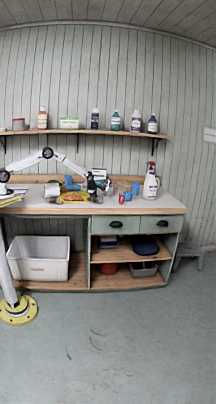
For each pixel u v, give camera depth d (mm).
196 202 2340
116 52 1653
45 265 1762
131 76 1763
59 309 1656
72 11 1265
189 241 2529
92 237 2071
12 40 1445
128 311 1692
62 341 1337
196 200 2331
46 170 1993
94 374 1085
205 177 2242
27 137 1851
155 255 1824
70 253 2314
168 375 1063
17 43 1470
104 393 939
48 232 2231
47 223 2192
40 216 1501
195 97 1899
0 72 1561
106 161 2042
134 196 1793
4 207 1406
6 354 1116
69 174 2024
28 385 915
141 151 2049
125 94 1829
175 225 1658
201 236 2532
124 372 1109
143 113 1913
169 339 1385
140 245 1853
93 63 1673
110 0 1083
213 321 1516
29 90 1687
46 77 1665
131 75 1759
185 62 1749
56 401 839
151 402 861
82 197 1693
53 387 942
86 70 1693
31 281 1809
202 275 2163
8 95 1668
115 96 1822
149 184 1680
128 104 1865
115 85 1782
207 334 1387
